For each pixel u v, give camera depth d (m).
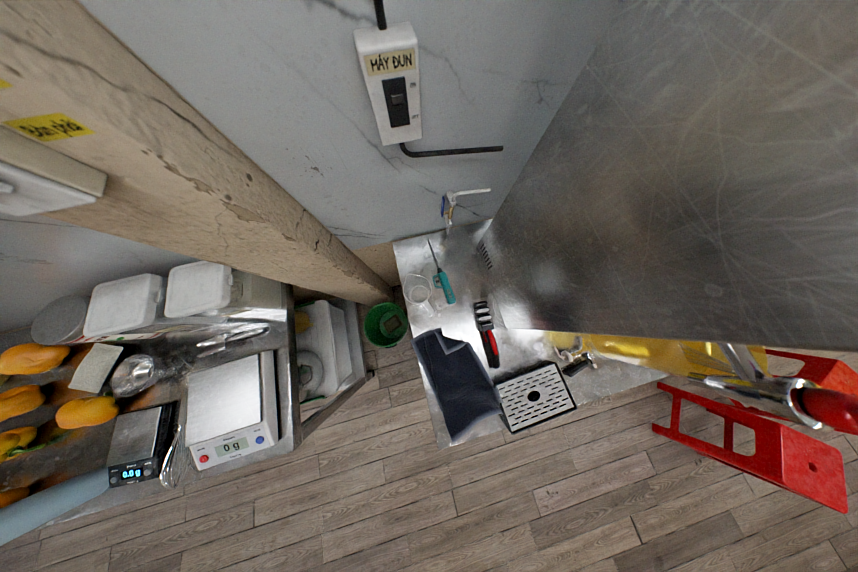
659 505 1.117
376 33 0.215
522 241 0.415
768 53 0.114
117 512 1.102
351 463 1.169
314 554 1.054
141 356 0.571
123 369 0.559
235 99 0.249
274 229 0.345
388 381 1.297
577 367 0.581
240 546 1.062
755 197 0.130
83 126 0.160
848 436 1.216
